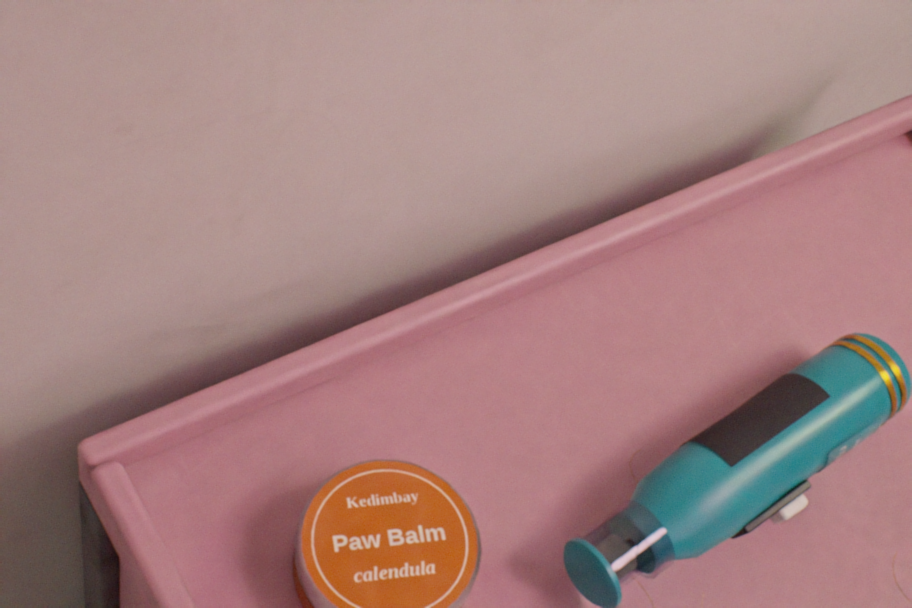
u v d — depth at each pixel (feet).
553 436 2.188
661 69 2.329
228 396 2.078
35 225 1.841
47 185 1.791
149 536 1.966
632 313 2.310
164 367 2.276
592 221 2.637
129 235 1.956
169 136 1.834
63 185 1.806
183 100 1.792
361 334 2.154
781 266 2.393
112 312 2.082
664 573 2.112
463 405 2.191
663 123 2.477
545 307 2.292
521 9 2.002
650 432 2.215
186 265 2.081
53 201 1.821
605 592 1.997
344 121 1.998
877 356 2.187
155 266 2.044
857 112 2.851
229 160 1.936
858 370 2.169
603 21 2.131
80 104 1.707
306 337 2.434
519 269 2.246
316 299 2.349
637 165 2.552
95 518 2.086
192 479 2.076
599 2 2.087
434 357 2.222
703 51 2.352
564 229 2.605
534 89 2.181
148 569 1.947
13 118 1.670
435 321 2.196
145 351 2.210
